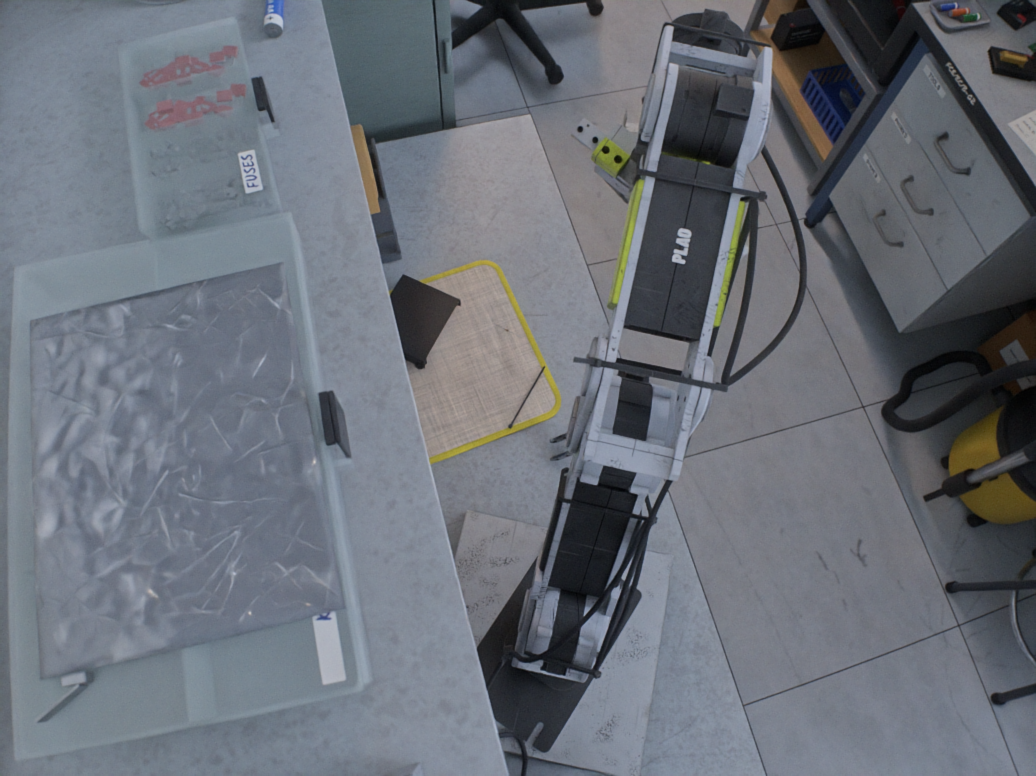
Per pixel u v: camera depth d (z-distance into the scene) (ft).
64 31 1.762
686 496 5.784
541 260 3.334
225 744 1.159
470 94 7.316
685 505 5.756
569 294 3.270
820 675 5.276
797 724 5.137
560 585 2.100
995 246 4.570
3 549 1.264
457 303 3.146
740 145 1.496
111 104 1.670
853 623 5.431
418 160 3.530
